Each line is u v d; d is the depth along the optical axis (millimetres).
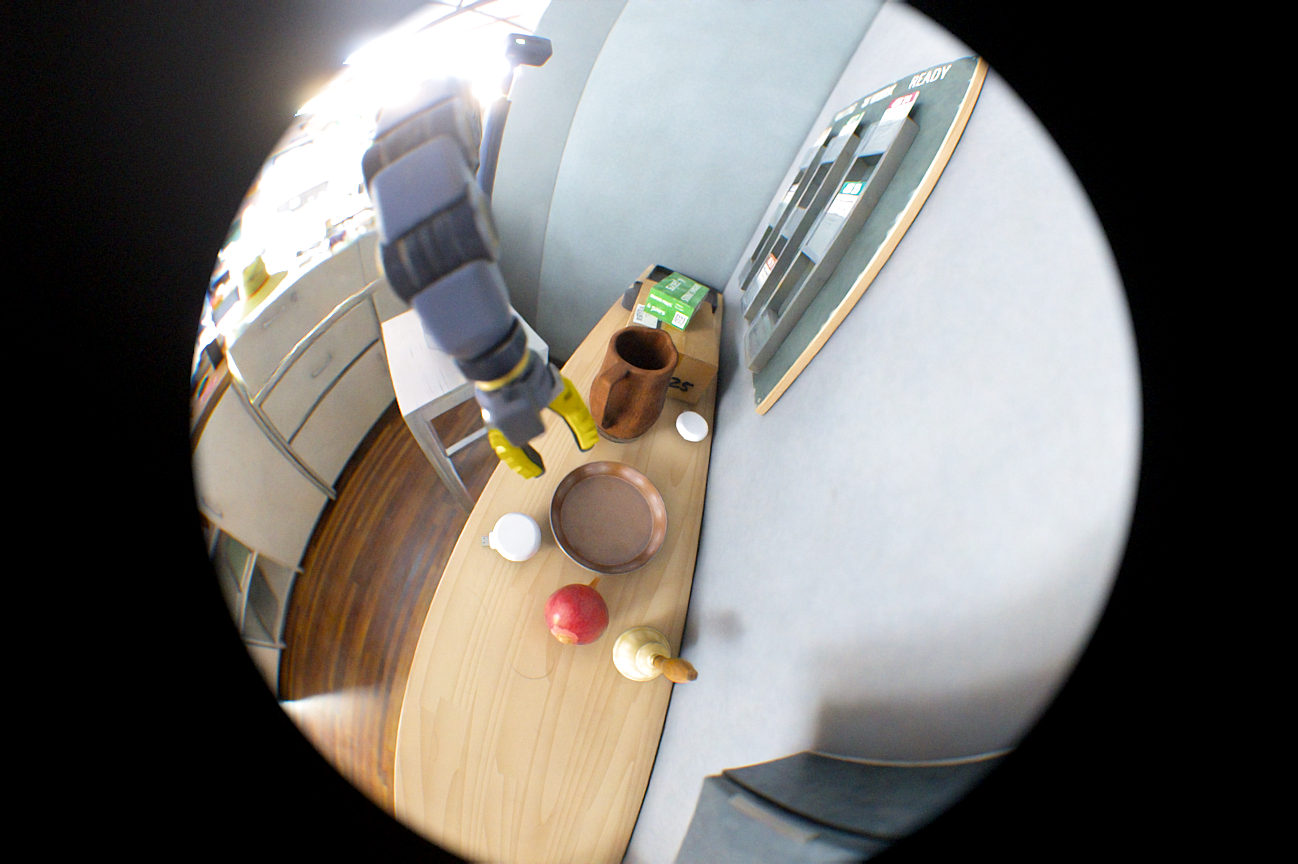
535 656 241
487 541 302
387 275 60
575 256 1181
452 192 59
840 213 244
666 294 527
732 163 764
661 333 433
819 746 72
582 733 187
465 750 100
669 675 186
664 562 388
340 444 684
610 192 930
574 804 92
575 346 1596
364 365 763
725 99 549
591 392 440
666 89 545
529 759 131
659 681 269
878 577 124
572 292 1334
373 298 677
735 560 306
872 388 195
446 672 170
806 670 131
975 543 69
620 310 765
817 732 83
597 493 414
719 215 944
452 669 178
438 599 228
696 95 554
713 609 295
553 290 1337
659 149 764
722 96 541
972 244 87
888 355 183
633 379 373
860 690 83
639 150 775
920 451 130
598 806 99
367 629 440
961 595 63
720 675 210
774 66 372
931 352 136
